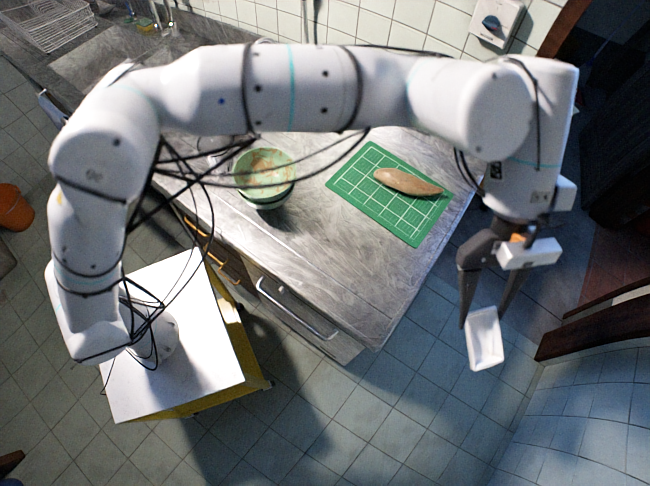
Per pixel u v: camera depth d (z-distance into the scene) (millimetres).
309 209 877
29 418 1260
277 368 1487
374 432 1363
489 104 279
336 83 334
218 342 869
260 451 1304
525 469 1081
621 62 2510
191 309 906
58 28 1355
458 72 296
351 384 1466
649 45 2340
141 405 770
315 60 327
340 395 1441
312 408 1409
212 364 840
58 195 300
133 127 271
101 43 1353
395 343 1559
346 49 338
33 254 1666
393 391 1453
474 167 944
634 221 1925
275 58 318
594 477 828
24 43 1284
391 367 1506
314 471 1271
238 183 785
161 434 1298
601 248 1844
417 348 1550
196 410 1197
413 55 389
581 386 1105
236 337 1334
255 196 737
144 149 283
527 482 1025
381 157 964
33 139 1728
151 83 317
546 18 517
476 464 1275
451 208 898
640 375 886
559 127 307
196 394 800
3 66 1410
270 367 1488
